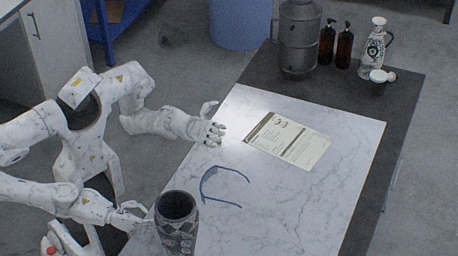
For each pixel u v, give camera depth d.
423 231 3.118
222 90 3.974
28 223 3.201
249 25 4.154
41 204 1.943
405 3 4.705
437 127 3.681
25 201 1.944
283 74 2.665
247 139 2.366
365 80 2.624
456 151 3.531
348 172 2.232
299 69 2.538
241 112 2.485
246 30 4.177
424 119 3.736
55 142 3.646
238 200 2.144
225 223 2.071
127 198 3.315
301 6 2.370
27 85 3.550
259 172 2.240
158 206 1.849
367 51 2.550
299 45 2.455
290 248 1.991
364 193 2.159
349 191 2.165
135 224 1.930
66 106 1.813
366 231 2.038
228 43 4.270
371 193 2.159
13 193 1.939
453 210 3.214
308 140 2.356
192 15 4.635
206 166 2.267
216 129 1.798
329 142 2.346
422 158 3.495
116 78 1.919
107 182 2.182
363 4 4.705
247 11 4.074
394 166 2.252
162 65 4.183
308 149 2.320
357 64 2.708
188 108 3.850
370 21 4.532
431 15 4.576
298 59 2.503
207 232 2.045
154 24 4.554
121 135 3.680
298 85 2.607
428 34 4.396
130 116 2.181
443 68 4.102
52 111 1.806
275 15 4.614
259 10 4.106
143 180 3.409
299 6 2.371
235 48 4.282
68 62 3.678
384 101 2.521
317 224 2.061
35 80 3.486
